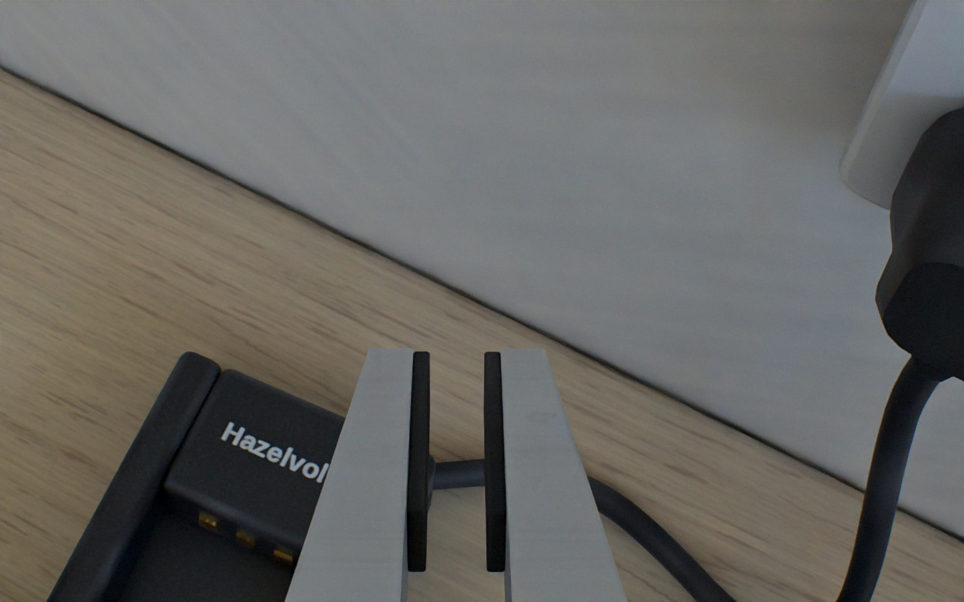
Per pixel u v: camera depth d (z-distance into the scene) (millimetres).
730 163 334
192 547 381
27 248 425
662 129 336
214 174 438
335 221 435
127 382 410
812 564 400
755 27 297
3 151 437
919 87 248
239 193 435
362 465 188
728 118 322
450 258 422
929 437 380
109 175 435
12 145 438
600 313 408
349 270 427
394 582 168
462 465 399
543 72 339
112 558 362
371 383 205
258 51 385
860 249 336
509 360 210
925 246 239
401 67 363
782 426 409
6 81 446
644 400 416
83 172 435
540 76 341
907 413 291
